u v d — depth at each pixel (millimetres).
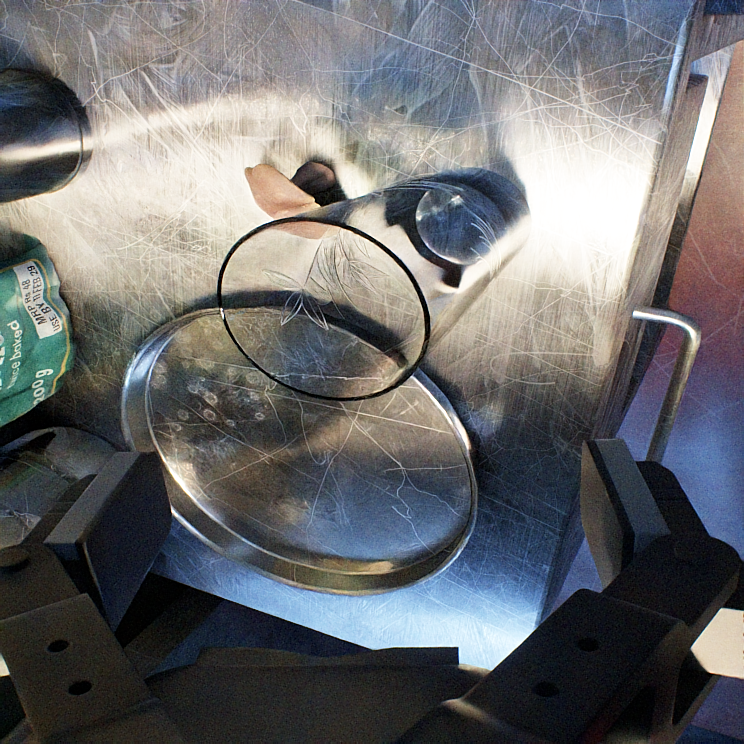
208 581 670
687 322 494
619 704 85
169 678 97
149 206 510
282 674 97
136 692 88
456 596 564
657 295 1087
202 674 98
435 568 531
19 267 535
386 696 92
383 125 423
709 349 1277
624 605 97
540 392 461
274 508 594
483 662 586
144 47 457
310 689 94
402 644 611
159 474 164
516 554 525
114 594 138
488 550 533
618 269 410
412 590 579
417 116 414
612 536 130
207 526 619
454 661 99
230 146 466
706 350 1280
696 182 1000
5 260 532
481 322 455
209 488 612
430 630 592
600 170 390
